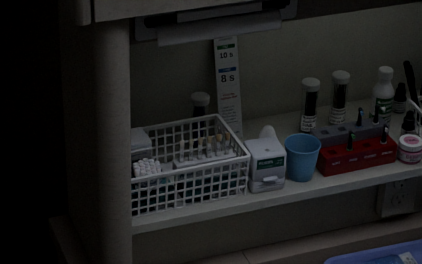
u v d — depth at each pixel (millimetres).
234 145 1942
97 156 1735
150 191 1860
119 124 1687
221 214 1905
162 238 1978
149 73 2009
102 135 1700
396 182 2080
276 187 1943
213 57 2042
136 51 1975
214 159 1899
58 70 2933
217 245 2034
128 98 1679
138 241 1961
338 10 1792
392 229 2129
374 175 1995
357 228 2129
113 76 1640
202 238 2012
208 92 2079
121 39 1613
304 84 2049
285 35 2075
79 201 2023
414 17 2164
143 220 1862
